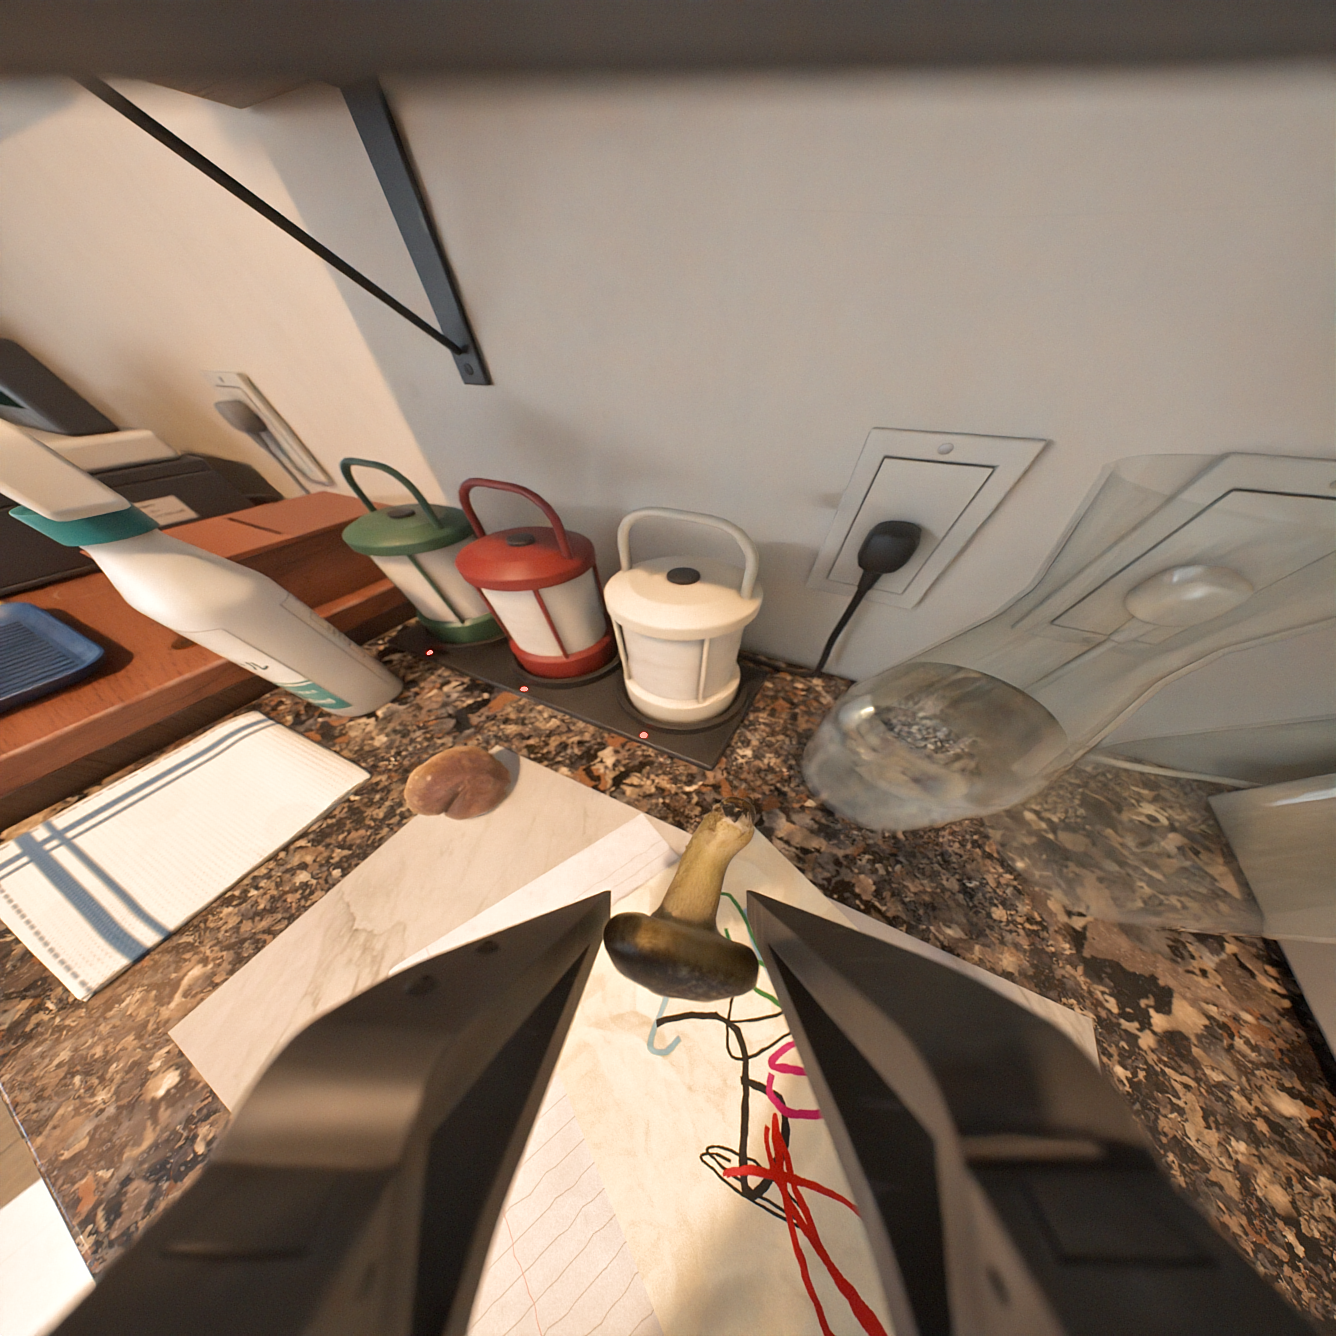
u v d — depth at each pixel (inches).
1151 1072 6.09
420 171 6.85
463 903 7.92
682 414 8.35
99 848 8.67
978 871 8.36
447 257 7.80
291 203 8.25
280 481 19.67
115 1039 6.46
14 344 12.49
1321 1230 5.02
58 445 13.72
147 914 7.65
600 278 7.00
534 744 11.01
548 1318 4.57
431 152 6.57
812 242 5.58
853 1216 5.07
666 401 8.27
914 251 5.25
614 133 5.54
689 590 7.50
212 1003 6.76
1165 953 7.24
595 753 10.76
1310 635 6.83
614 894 8.01
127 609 13.52
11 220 12.40
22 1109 5.88
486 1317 4.58
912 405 6.59
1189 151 3.99
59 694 10.34
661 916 3.76
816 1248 4.90
